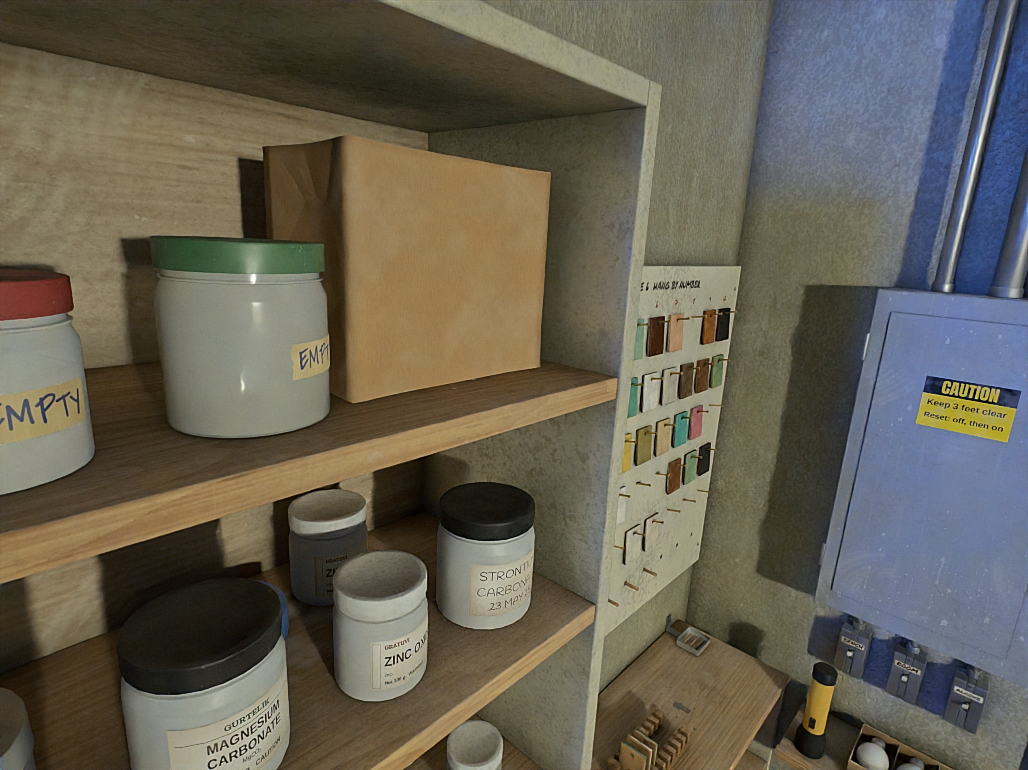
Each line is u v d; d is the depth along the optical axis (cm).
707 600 151.1
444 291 43.8
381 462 33.1
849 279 118.0
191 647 33.2
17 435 23.5
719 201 120.0
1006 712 110.9
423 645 45.0
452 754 59.1
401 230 39.9
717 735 116.2
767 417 133.4
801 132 119.9
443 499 53.4
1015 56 96.6
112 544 23.6
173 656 32.4
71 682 43.6
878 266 114.2
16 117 38.5
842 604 118.3
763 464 135.7
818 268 121.6
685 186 108.2
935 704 118.9
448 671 46.7
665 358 109.6
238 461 28.4
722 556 146.3
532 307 51.0
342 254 37.4
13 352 23.0
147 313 46.5
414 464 71.1
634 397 102.0
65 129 40.4
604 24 81.7
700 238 117.1
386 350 40.8
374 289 38.8
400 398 40.7
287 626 49.6
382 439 32.8
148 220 45.2
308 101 49.8
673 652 139.3
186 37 34.2
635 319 50.4
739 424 138.2
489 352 48.7
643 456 109.0
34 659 45.6
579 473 55.3
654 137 46.7
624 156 47.1
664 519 124.7
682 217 109.8
